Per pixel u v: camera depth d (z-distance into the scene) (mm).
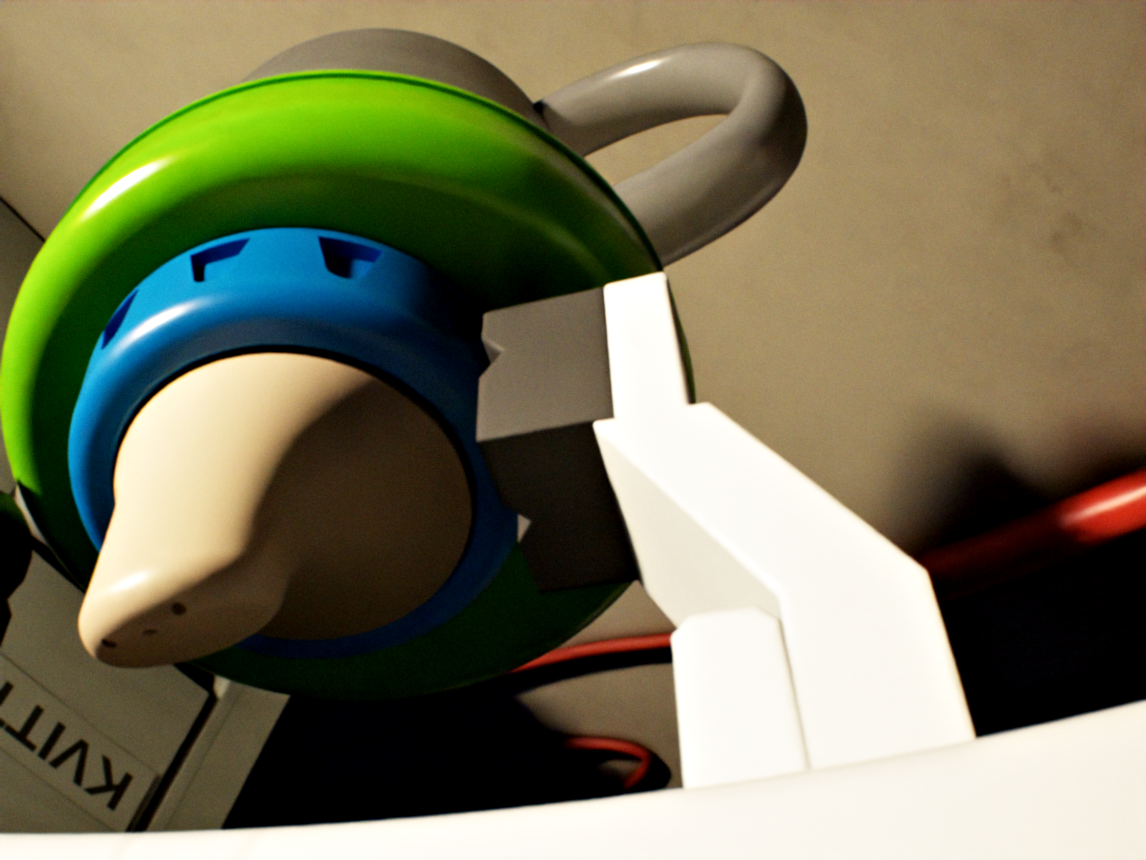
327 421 71
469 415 78
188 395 70
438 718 354
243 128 74
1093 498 203
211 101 82
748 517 54
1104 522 200
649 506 62
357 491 73
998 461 216
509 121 85
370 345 73
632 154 192
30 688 200
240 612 59
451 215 79
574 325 71
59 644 209
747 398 225
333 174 75
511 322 73
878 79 167
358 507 74
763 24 167
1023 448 212
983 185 175
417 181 77
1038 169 169
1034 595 240
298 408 70
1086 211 171
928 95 166
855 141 177
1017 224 178
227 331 71
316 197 76
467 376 77
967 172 174
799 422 225
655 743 328
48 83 212
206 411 68
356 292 73
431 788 394
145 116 213
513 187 79
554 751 348
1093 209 170
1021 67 157
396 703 355
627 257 85
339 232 78
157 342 71
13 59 209
